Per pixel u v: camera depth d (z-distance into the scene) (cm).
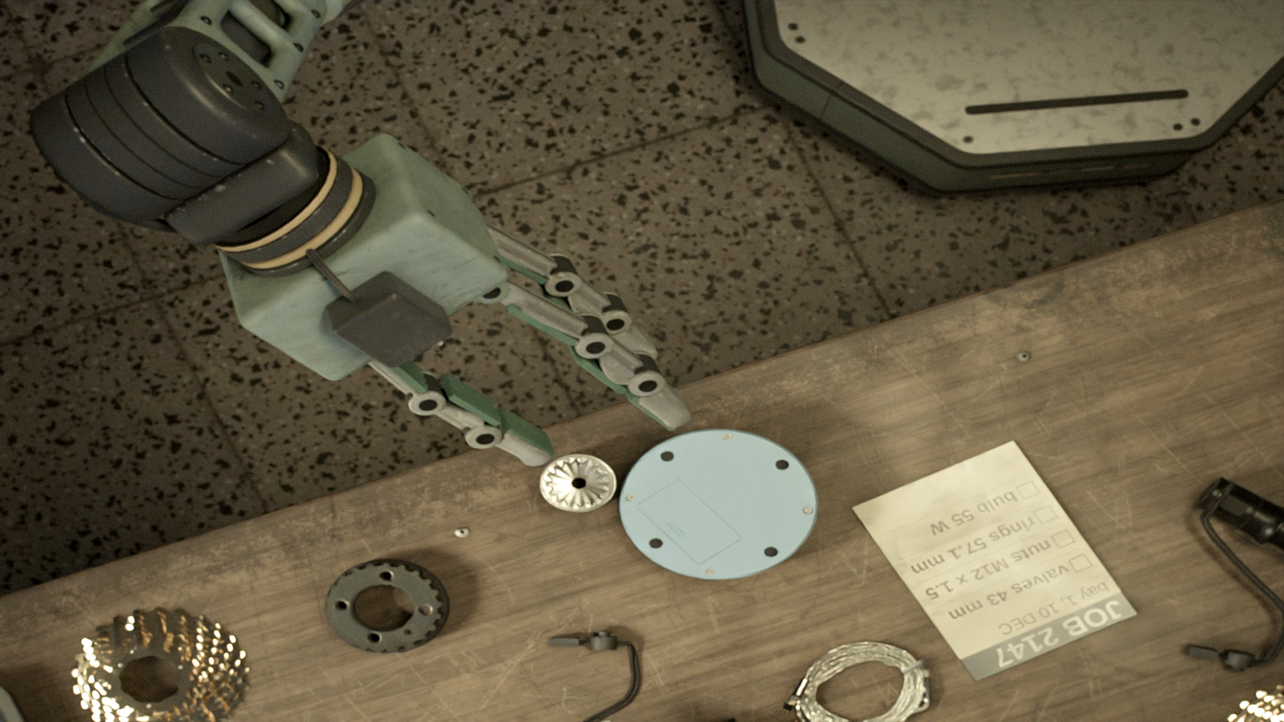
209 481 243.3
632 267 245.1
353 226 100.1
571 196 245.7
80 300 244.8
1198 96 220.1
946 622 154.5
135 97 94.0
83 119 94.7
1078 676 154.4
